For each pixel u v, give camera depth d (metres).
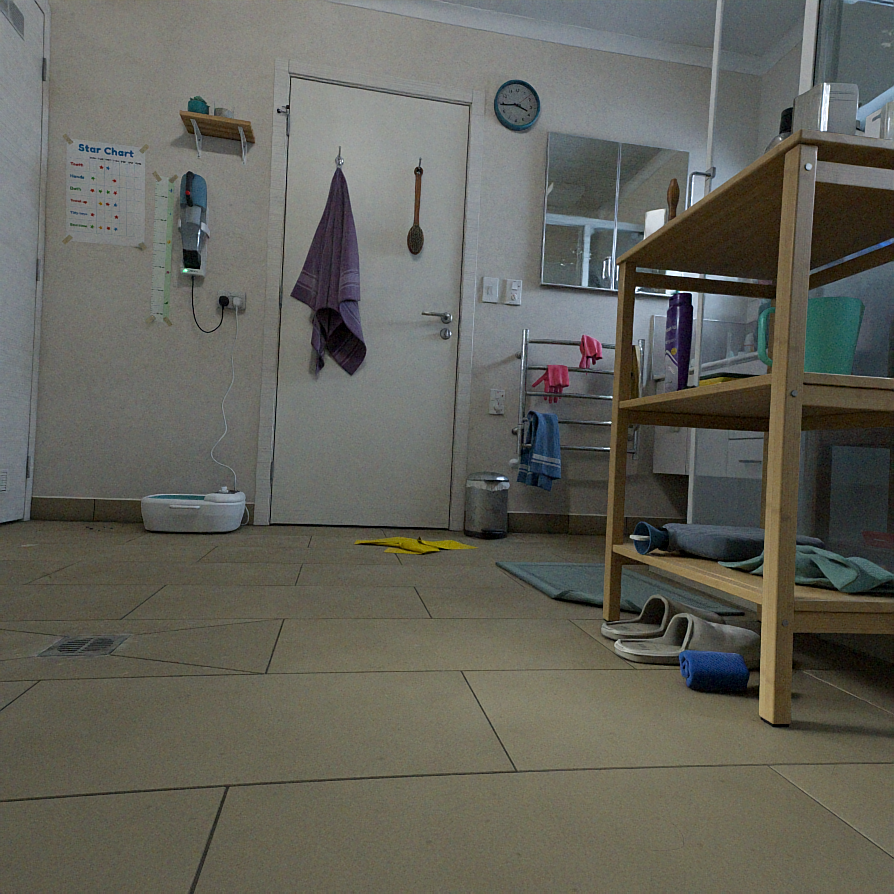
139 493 2.571
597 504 2.931
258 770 0.634
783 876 0.517
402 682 0.892
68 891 0.461
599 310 2.933
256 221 2.655
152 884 0.469
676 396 1.075
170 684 0.850
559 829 0.559
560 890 0.482
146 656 0.957
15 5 2.266
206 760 0.650
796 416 0.816
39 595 1.305
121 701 0.789
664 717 0.820
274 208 2.656
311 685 0.865
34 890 0.462
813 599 0.826
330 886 0.473
